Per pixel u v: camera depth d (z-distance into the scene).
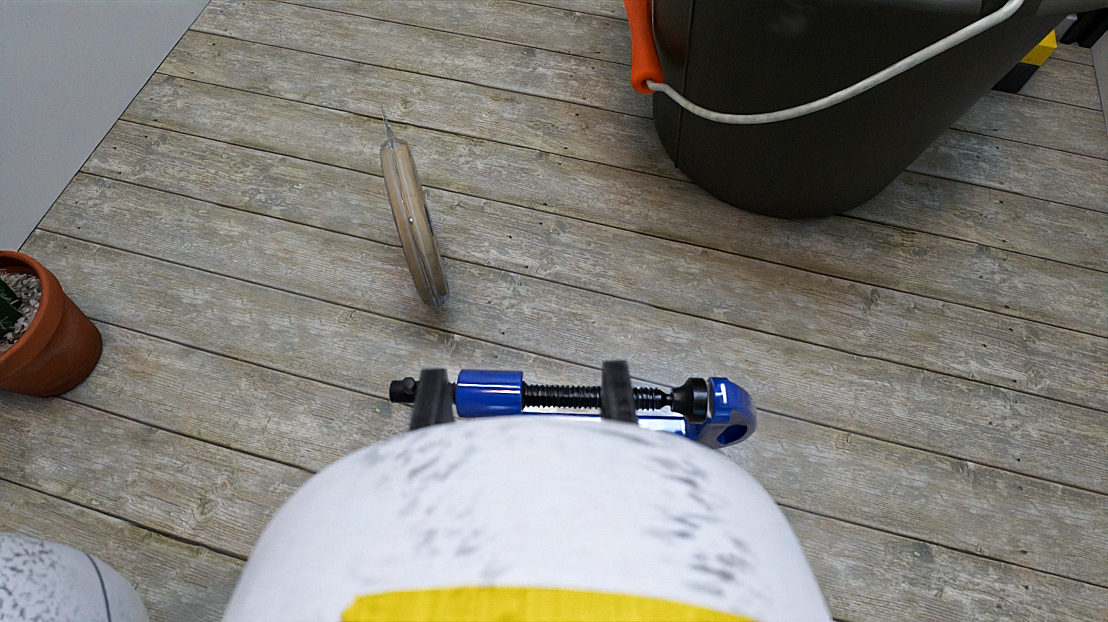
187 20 0.595
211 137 0.537
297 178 0.516
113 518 0.393
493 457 0.069
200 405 0.427
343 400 0.429
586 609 0.054
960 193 0.507
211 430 0.419
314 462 0.409
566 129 0.539
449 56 0.580
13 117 0.457
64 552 0.136
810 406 0.426
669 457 0.073
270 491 0.401
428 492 0.066
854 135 0.384
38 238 0.490
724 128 0.425
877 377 0.435
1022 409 0.424
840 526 0.390
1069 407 0.424
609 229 0.492
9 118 0.454
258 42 0.590
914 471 0.405
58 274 0.475
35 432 0.419
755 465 0.408
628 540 0.061
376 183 0.513
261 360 0.442
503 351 0.445
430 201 0.505
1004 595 0.371
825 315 0.457
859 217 0.497
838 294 0.465
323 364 0.441
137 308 0.461
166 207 0.503
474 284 0.470
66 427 0.420
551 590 0.055
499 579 0.057
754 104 0.388
